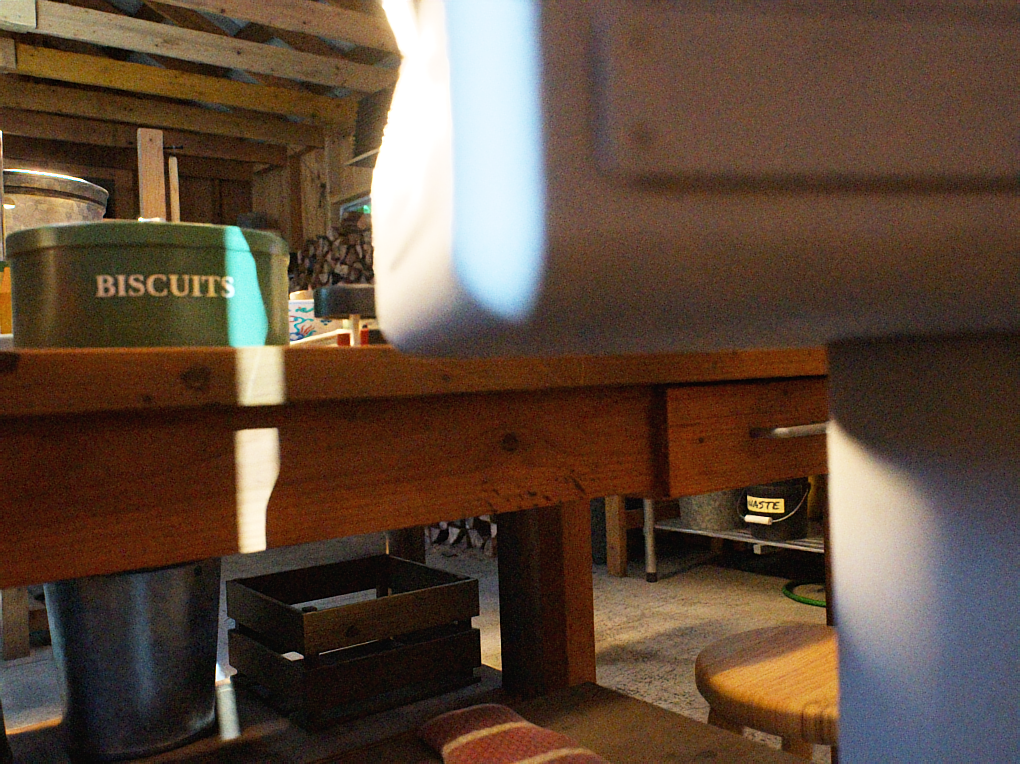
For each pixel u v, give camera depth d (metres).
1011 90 0.169
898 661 0.296
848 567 0.324
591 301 0.159
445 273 0.171
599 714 0.746
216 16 5.737
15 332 0.635
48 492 0.537
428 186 0.173
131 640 1.410
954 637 0.278
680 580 3.122
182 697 1.463
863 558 0.313
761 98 0.159
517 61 0.152
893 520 0.296
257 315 0.656
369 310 0.653
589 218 0.154
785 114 0.160
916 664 0.290
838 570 0.337
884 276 0.169
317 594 1.889
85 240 0.598
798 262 0.163
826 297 0.169
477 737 0.669
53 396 0.490
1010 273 0.174
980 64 0.168
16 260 0.628
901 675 0.295
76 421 0.547
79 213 1.408
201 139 6.351
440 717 0.709
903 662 0.294
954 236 0.169
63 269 0.603
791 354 0.896
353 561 1.941
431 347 0.275
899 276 0.169
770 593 2.901
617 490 0.823
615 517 3.202
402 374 0.624
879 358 0.300
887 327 0.196
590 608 1.515
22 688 2.241
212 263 0.627
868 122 0.163
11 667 2.414
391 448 0.680
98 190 1.448
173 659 1.447
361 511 0.664
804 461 0.964
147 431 0.572
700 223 0.158
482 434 0.731
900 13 0.166
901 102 0.164
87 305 0.601
